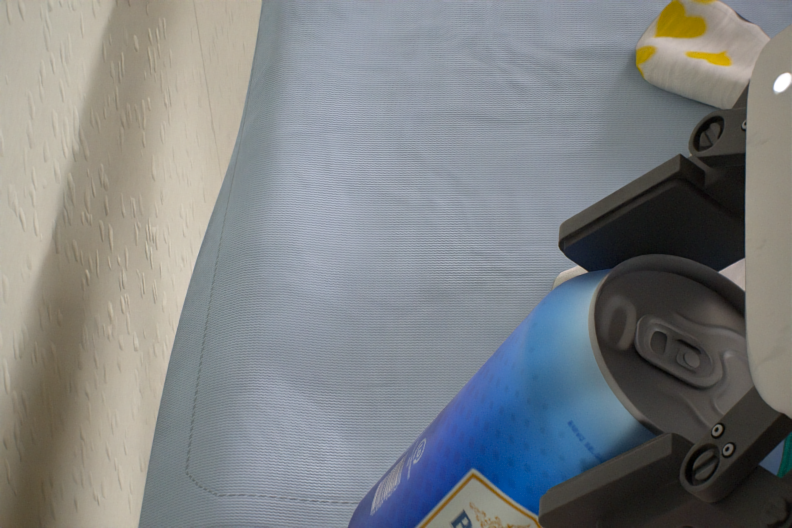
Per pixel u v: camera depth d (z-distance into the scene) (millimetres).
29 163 794
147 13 987
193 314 791
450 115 842
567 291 495
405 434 738
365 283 785
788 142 444
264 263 788
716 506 437
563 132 833
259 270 786
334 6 885
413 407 746
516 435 486
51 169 825
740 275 741
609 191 810
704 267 501
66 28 842
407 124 840
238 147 850
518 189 813
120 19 934
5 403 771
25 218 791
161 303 1035
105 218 916
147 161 996
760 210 440
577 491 461
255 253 793
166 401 766
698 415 478
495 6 884
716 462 438
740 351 496
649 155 822
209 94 1144
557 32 871
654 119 835
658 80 839
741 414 437
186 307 800
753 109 459
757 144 452
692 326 493
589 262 516
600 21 874
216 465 728
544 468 481
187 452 738
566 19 876
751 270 433
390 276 787
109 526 939
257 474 724
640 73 846
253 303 776
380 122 841
